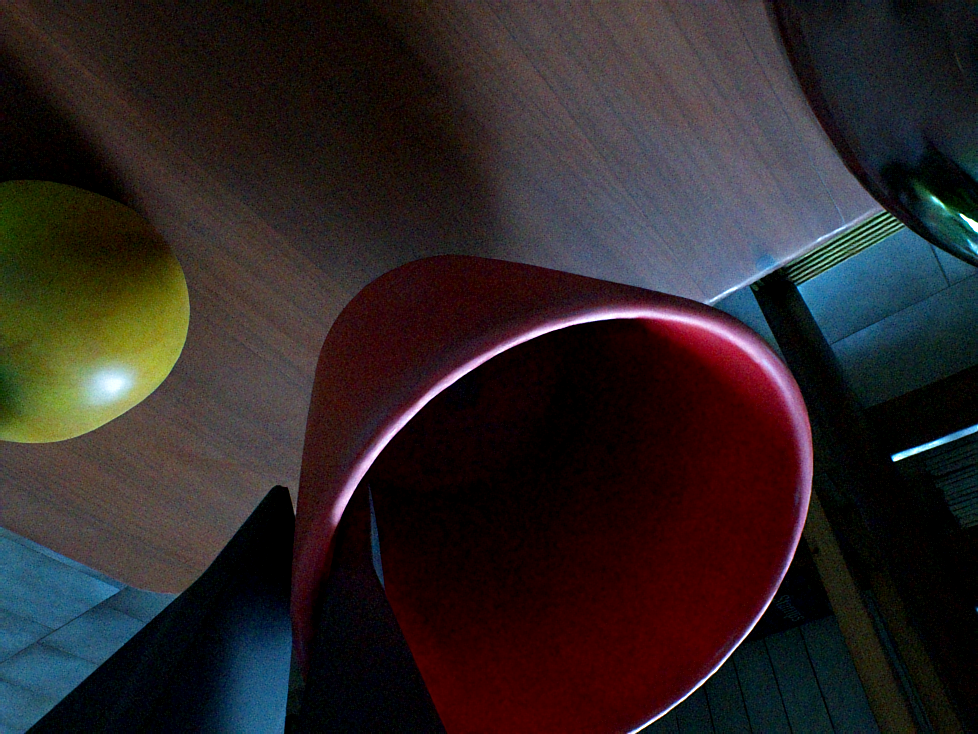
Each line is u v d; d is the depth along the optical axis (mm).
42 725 92
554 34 178
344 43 180
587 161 202
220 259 225
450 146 199
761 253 222
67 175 205
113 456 291
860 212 212
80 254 167
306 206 212
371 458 110
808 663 1482
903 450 478
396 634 102
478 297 130
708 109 191
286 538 140
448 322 123
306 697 93
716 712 1545
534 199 210
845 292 1152
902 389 1301
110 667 101
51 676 2137
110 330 169
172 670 99
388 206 212
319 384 162
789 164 202
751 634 1508
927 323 1195
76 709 94
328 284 231
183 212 213
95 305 167
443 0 173
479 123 194
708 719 1549
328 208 212
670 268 226
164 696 96
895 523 444
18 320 160
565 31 178
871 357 1248
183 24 177
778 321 572
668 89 188
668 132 196
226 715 111
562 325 112
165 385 263
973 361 1253
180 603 112
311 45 180
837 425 499
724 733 1508
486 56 182
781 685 1492
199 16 176
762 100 190
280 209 213
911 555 430
